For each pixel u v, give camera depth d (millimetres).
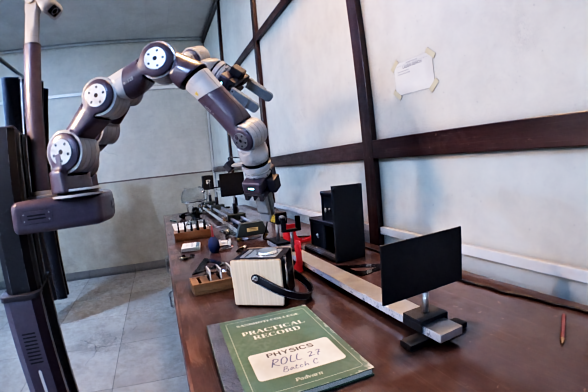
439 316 544
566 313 520
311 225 1224
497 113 724
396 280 534
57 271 2601
